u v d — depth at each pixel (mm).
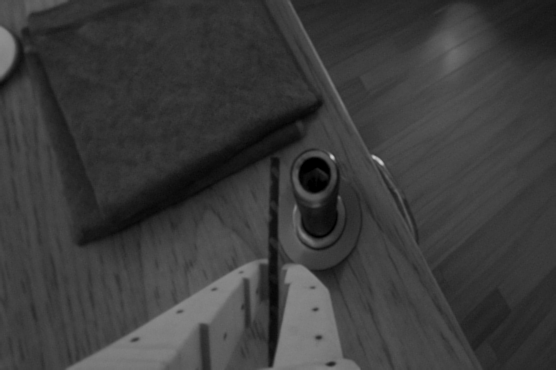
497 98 1241
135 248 163
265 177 186
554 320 1016
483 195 1102
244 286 87
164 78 176
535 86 1298
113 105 167
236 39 193
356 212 177
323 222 134
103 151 159
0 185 159
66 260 155
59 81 164
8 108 171
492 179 1128
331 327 69
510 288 1020
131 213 156
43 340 145
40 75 171
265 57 196
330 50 1158
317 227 140
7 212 157
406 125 1126
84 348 147
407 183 1060
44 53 166
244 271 90
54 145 163
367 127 1093
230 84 183
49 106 167
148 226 167
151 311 156
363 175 199
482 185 1112
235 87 183
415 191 1057
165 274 162
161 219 169
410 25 1267
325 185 113
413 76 1195
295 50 216
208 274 166
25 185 162
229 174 181
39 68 172
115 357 56
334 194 104
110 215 151
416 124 1135
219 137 172
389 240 189
